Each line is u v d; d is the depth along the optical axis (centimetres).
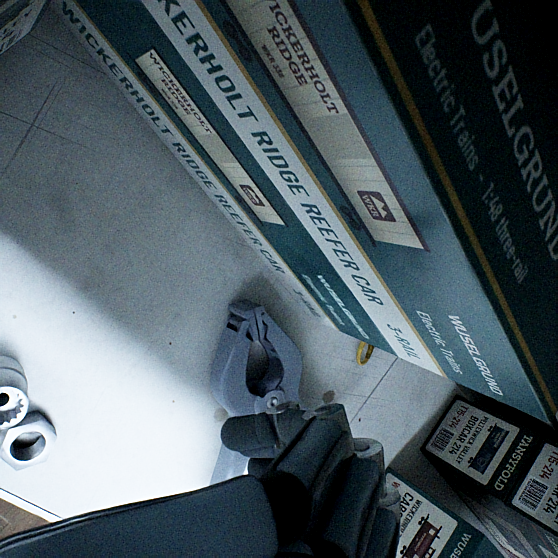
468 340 24.6
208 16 18.0
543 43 18.8
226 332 37.8
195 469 39.9
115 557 9.6
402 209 19.2
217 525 10.3
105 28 25.0
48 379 31.9
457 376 29.7
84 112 30.0
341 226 24.2
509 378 24.8
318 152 20.1
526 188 20.1
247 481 11.3
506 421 53.9
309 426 14.8
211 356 38.7
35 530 10.1
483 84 17.2
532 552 59.8
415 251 21.1
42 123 28.9
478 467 52.3
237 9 16.5
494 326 21.6
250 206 31.2
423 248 20.5
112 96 30.7
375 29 14.0
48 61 28.4
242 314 36.5
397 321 29.3
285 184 24.8
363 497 14.7
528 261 21.3
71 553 9.6
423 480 59.4
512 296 21.2
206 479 40.8
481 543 44.4
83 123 30.1
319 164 20.9
